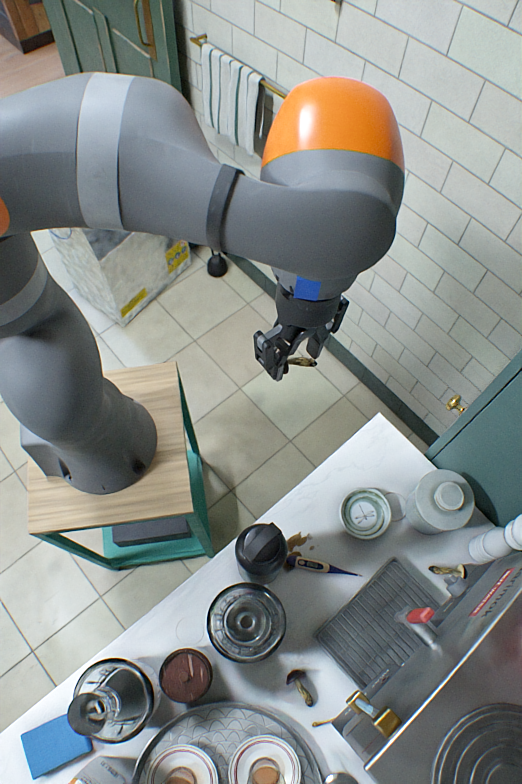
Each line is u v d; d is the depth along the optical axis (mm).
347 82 383
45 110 344
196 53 1499
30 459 1063
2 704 1449
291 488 1831
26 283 544
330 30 1068
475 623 536
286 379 2031
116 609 1610
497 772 416
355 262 409
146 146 358
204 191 367
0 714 1435
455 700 450
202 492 1675
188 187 368
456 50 879
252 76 1285
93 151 356
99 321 2117
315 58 1158
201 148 365
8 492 1767
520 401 650
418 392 1755
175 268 2181
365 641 772
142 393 1148
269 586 824
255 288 2228
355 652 776
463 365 1470
